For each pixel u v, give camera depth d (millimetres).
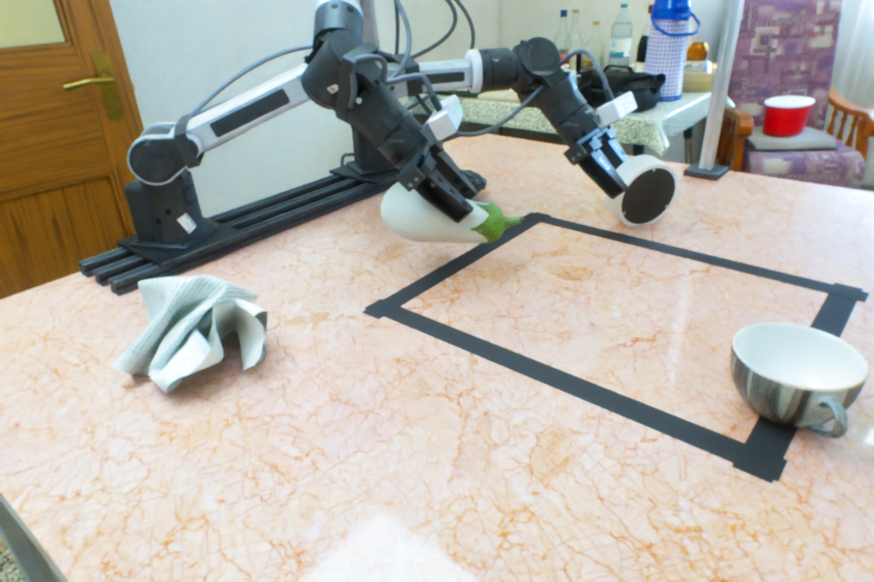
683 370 597
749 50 2971
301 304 746
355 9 725
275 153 2307
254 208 1007
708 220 925
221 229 903
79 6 1515
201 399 587
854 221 898
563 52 2669
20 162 1532
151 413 572
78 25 1525
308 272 824
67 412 579
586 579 401
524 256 840
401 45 2677
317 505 466
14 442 545
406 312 717
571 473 484
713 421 531
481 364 619
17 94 1485
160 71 1894
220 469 504
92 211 1689
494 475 485
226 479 493
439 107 689
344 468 499
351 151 2610
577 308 710
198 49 1969
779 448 499
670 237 876
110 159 1670
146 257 829
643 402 556
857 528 429
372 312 721
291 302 751
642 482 473
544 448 509
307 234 942
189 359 592
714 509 447
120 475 503
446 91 2681
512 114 873
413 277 798
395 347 653
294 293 772
